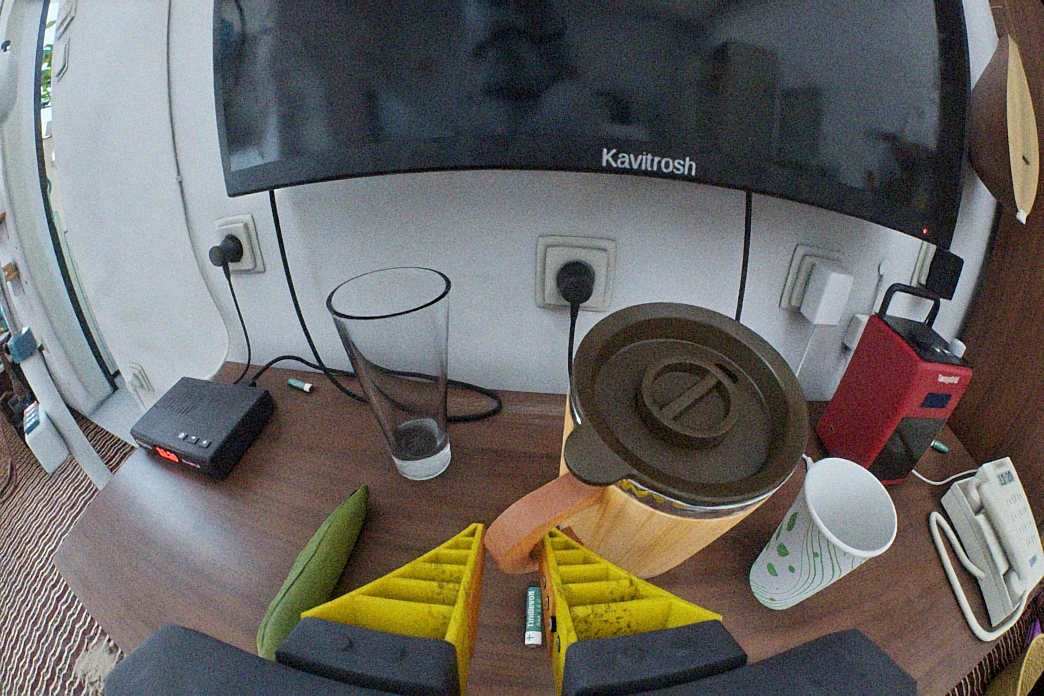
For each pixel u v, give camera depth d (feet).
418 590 0.245
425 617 0.210
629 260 1.187
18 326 0.632
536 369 1.461
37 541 1.205
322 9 0.575
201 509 0.831
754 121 0.618
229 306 1.499
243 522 0.828
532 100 0.676
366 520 0.899
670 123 0.660
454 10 0.581
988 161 0.441
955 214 0.545
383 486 1.008
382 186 1.148
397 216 1.200
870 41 0.412
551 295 1.240
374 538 0.852
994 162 0.408
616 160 0.721
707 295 1.209
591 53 0.607
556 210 1.133
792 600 0.554
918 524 0.637
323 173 0.799
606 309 1.275
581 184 1.080
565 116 0.686
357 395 1.339
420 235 1.228
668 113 0.649
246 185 0.826
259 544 0.778
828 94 0.533
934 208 0.568
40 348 2.312
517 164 0.754
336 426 1.221
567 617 0.202
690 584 0.717
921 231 0.618
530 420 1.270
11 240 1.539
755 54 0.536
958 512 0.542
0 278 0.491
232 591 0.636
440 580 0.280
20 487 1.546
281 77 0.667
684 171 0.709
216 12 0.544
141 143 1.064
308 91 0.688
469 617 0.230
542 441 1.181
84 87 0.825
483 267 1.265
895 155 0.545
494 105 0.690
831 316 0.998
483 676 0.561
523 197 1.124
